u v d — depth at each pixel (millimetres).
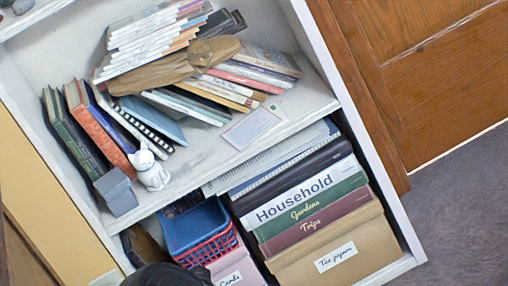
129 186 2231
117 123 2360
